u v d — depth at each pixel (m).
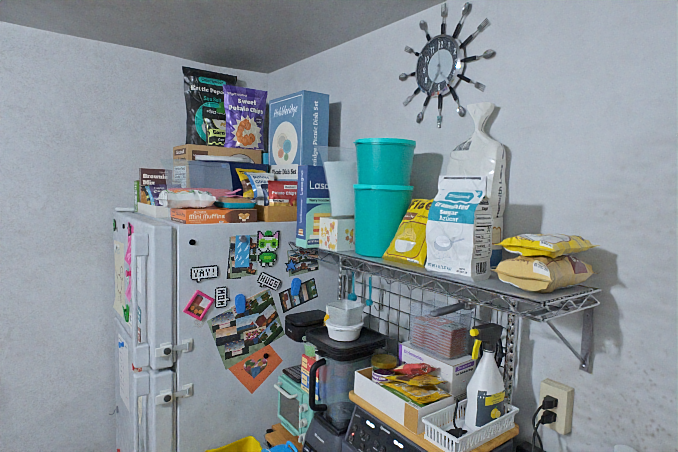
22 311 1.829
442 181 1.085
